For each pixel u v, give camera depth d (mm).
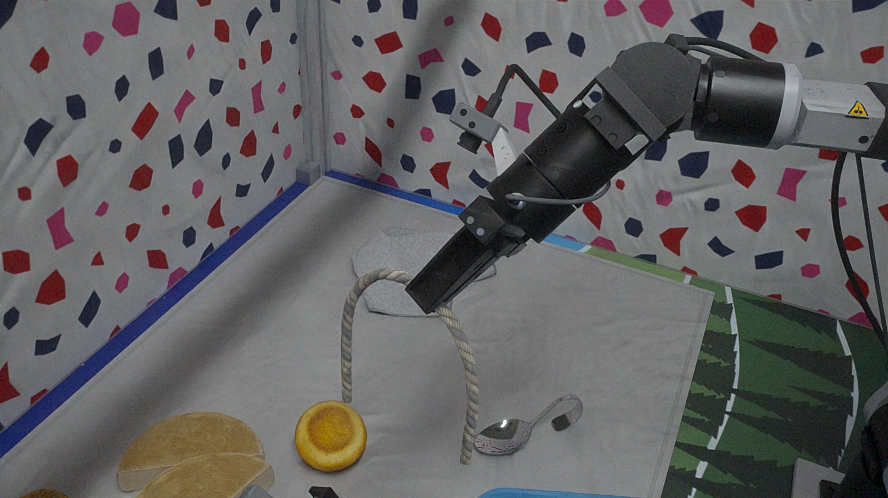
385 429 841
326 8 1099
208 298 995
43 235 788
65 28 739
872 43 837
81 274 852
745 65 519
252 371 899
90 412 839
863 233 952
